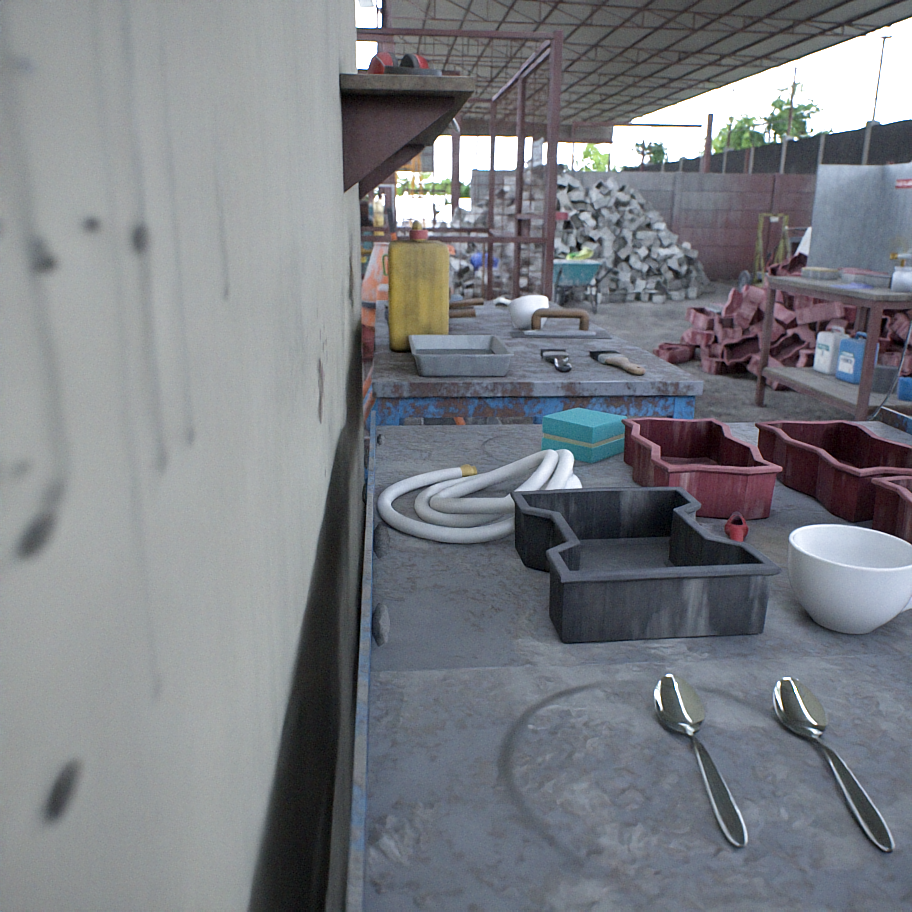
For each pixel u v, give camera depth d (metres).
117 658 0.224
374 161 1.606
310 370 0.830
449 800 0.518
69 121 0.194
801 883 0.457
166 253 0.280
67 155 0.192
